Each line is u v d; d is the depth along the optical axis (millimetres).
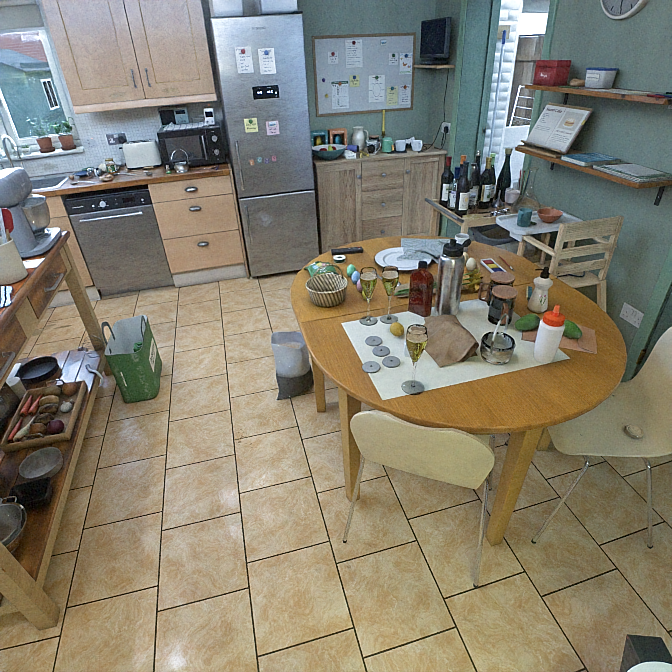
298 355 2196
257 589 1542
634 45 1916
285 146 3140
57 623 1454
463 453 1139
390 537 1691
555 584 1504
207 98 3131
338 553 1645
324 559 1627
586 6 2115
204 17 3121
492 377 1333
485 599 1477
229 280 3682
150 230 3280
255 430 2208
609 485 1834
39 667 1341
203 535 1729
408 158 3650
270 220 3406
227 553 1661
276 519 1779
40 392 2182
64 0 2622
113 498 1891
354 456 1665
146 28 2816
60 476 1751
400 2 3390
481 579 1536
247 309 3252
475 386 1302
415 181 3785
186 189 3172
